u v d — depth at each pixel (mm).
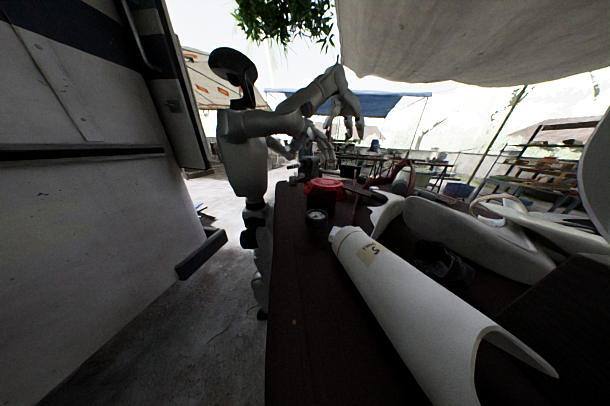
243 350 694
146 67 469
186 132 544
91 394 554
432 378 98
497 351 144
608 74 8764
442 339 100
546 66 1292
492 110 11626
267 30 3152
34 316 308
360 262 176
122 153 401
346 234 220
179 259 613
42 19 285
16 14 261
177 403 547
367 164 7786
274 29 3020
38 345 316
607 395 93
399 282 139
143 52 416
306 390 111
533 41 1001
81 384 574
